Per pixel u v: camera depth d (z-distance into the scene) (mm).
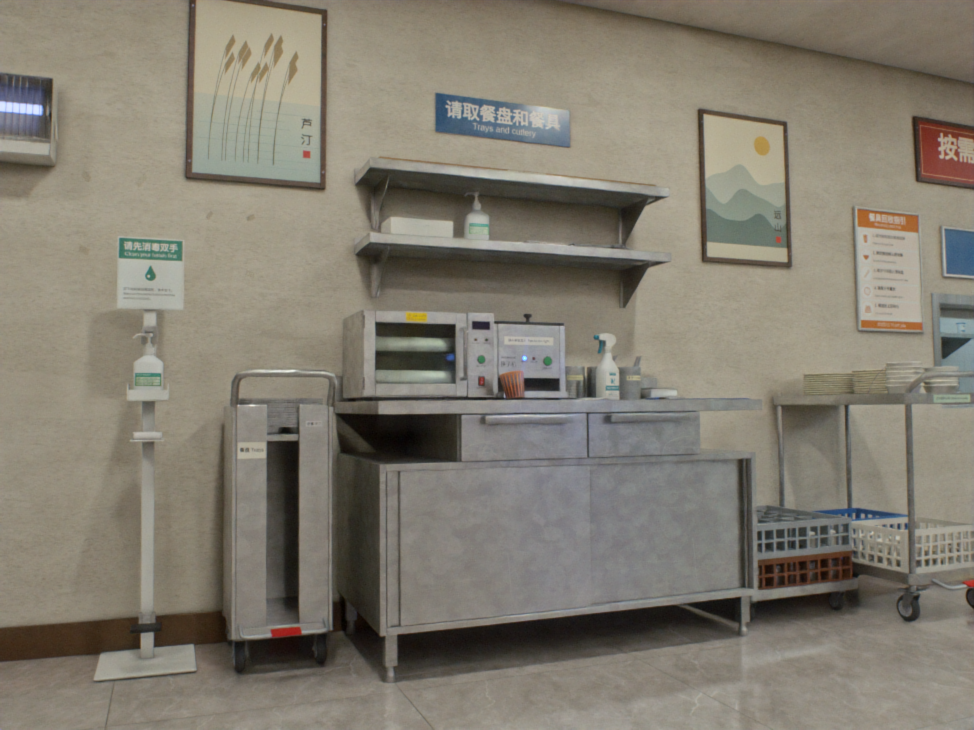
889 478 4074
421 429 2936
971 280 4354
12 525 2712
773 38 3919
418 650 2818
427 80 3316
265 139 3067
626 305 3551
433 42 3334
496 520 2607
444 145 3328
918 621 3098
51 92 2819
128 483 2847
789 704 2263
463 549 2563
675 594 2853
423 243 3000
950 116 4366
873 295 4086
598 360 3525
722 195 3789
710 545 2914
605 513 2772
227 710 2253
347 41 3207
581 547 2707
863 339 4059
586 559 2712
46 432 2764
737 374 3777
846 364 4011
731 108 3846
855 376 3512
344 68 3197
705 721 2152
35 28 2812
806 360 3924
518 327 3102
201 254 2973
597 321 3533
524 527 2640
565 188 3331
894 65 4224
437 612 2523
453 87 3355
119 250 2711
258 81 3068
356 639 2956
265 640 2943
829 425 3954
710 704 2275
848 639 2881
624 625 3118
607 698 2336
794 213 3945
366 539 2634
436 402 2523
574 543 2699
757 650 2773
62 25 2844
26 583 2717
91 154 2858
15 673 2552
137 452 2863
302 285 3097
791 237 3931
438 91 3331
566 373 3279
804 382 3913
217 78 3015
